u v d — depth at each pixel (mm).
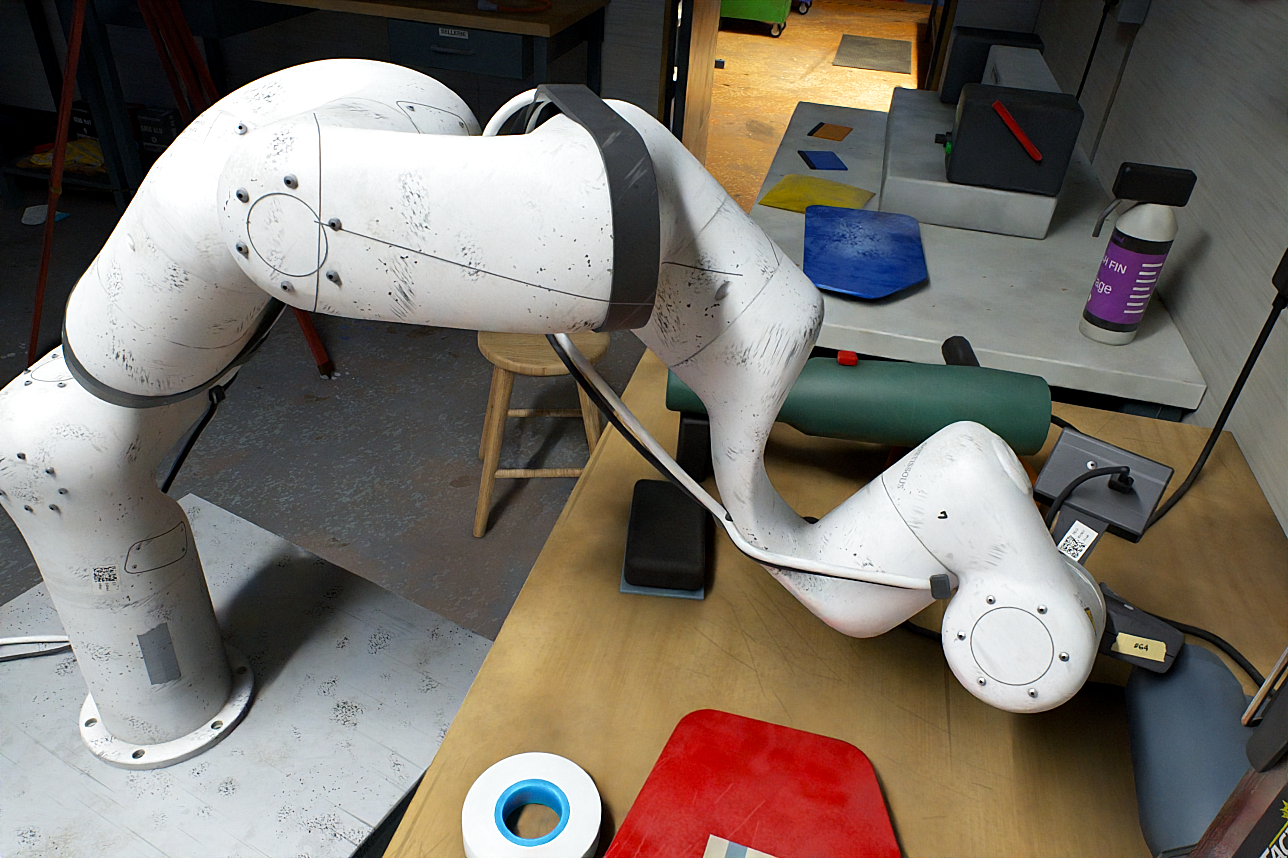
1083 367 1114
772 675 679
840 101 5715
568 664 675
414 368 2745
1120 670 706
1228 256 1109
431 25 2704
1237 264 1081
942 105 1840
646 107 3321
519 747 613
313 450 2375
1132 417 1019
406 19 2700
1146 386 1108
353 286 397
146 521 609
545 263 375
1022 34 1818
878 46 7187
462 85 3441
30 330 2562
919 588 492
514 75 2724
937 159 1536
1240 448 987
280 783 697
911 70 6571
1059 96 1400
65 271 3121
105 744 705
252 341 580
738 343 447
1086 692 685
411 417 2529
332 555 2056
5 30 3778
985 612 476
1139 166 1069
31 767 696
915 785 609
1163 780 559
